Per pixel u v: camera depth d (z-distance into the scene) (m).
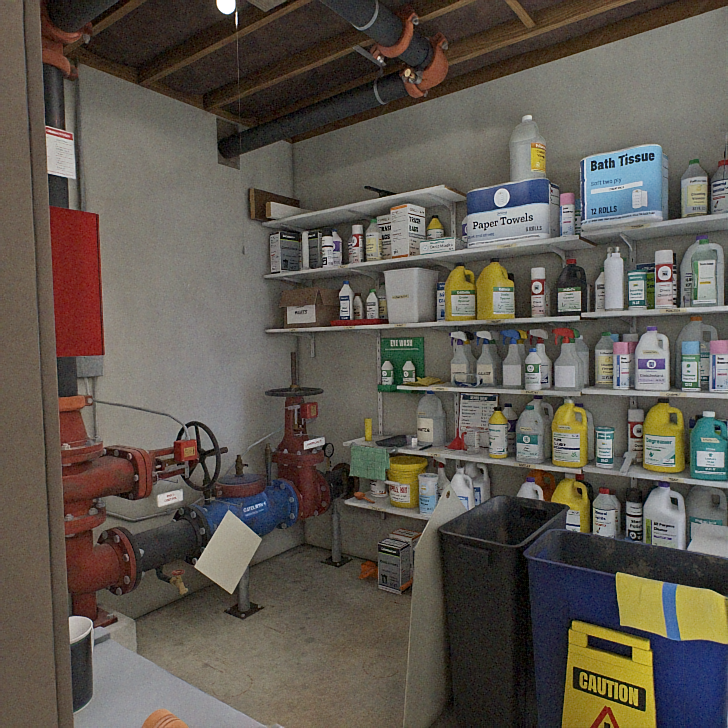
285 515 3.064
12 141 0.280
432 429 3.026
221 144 3.277
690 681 1.413
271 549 3.621
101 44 2.576
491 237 2.631
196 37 2.560
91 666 0.767
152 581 2.930
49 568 0.296
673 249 2.445
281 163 3.680
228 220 3.326
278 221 3.439
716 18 2.312
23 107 0.284
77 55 2.606
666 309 2.202
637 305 2.323
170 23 2.395
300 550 3.754
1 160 0.277
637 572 1.716
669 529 2.243
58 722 0.307
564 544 1.844
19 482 0.284
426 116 3.140
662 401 2.332
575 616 1.569
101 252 2.702
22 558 0.285
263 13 2.299
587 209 2.278
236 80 3.003
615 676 1.482
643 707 1.440
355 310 3.356
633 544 1.722
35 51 0.296
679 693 1.427
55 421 0.305
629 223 2.225
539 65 2.752
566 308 2.521
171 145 3.012
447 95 3.057
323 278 3.649
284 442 3.217
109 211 2.734
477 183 2.976
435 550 1.912
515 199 2.553
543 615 1.624
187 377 3.099
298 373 3.818
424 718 1.978
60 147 2.118
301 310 3.380
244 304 3.429
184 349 3.083
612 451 2.393
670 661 1.436
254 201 3.395
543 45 2.644
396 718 2.069
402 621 2.777
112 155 2.745
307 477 3.158
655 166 2.141
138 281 2.859
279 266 3.466
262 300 3.549
